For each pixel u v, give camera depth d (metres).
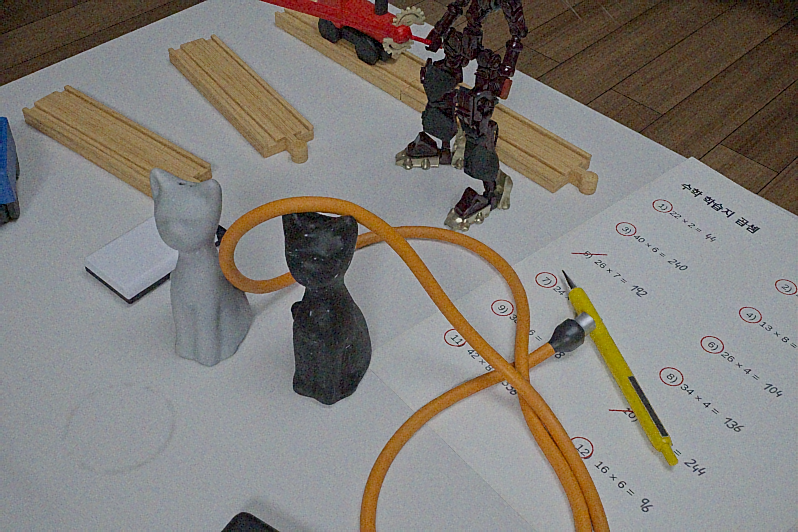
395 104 0.690
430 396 0.498
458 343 0.525
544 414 0.476
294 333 0.470
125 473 0.458
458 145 0.626
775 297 0.560
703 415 0.496
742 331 0.540
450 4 0.556
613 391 0.505
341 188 0.619
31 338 0.517
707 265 0.578
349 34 0.714
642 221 0.606
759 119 1.399
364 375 0.507
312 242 0.428
